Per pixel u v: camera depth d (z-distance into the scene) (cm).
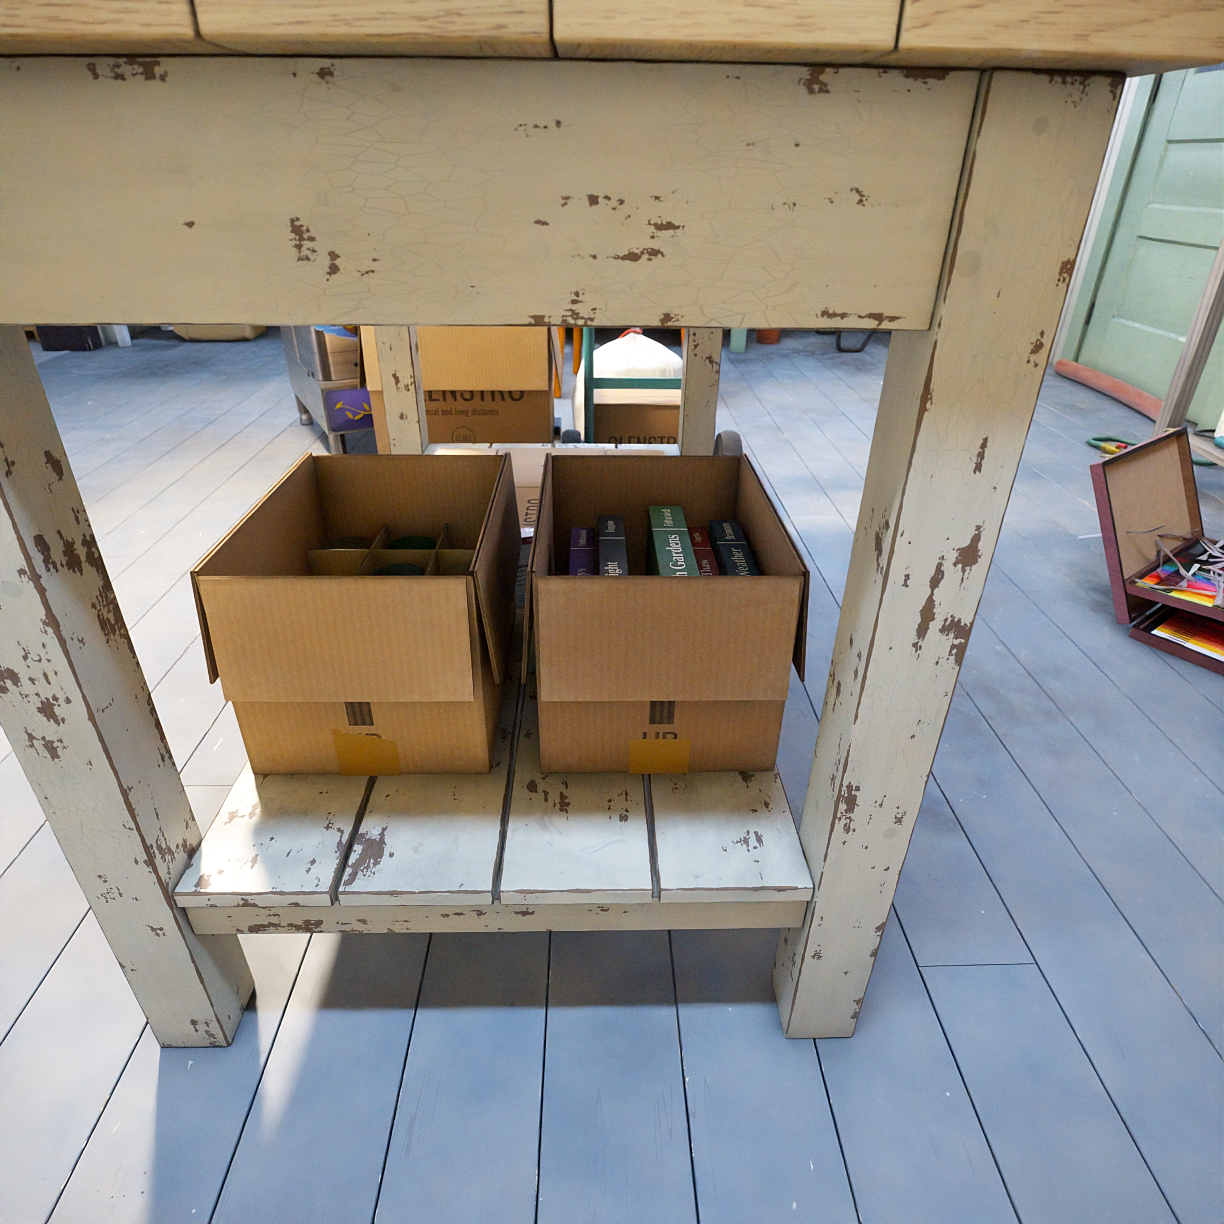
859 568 55.4
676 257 41.3
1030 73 36.8
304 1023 77.6
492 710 79.1
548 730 75.3
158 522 184.2
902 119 38.4
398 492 95.9
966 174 39.2
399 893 65.3
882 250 41.4
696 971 83.4
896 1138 69.0
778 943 79.5
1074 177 39.1
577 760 77.3
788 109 38.0
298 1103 70.9
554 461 94.4
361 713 73.6
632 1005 79.8
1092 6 32.4
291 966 83.1
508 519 87.7
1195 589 141.3
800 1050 76.0
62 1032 76.2
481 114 37.8
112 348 353.5
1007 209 39.8
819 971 71.5
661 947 85.9
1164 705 126.1
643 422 195.1
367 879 66.3
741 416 268.2
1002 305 42.2
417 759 76.7
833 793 61.4
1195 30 32.9
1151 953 85.7
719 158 39.0
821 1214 63.8
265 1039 76.1
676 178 39.4
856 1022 75.9
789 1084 73.1
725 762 78.0
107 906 64.6
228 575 71.5
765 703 74.3
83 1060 73.9
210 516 187.6
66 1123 68.9
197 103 37.2
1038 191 39.4
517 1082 73.0
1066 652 139.6
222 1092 71.6
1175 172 274.7
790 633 69.1
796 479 215.0
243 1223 62.6
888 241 41.2
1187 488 163.0
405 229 40.3
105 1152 66.9
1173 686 130.8
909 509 48.2
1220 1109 71.2
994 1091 72.6
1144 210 290.0
